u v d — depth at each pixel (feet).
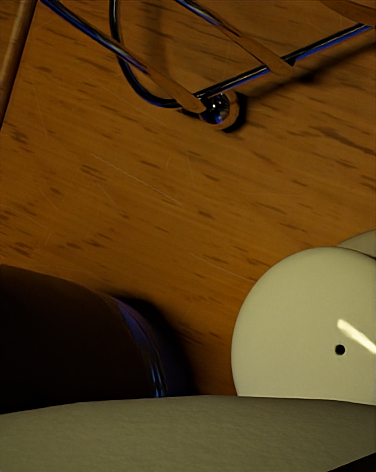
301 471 0.177
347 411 0.196
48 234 1.319
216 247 1.206
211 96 1.162
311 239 1.151
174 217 1.234
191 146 1.228
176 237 1.231
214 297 1.204
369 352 0.836
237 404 0.197
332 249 0.873
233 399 0.200
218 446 0.182
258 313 0.885
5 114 1.364
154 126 1.254
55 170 1.319
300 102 1.166
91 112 1.298
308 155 1.158
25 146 1.343
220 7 1.220
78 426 0.190
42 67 1.337
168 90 1.117
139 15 1.272
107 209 1.279
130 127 1.269
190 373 1.213
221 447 0.182
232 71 1.208
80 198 1.298
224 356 1.194
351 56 1.141
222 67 1.215
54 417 0.195
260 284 0.894
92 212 1.289
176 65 1.244
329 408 0.197
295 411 0.195
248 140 1.194
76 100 1.309
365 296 0.844
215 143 1.214
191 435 0.185
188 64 1.236
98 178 1.287
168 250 1.236
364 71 1.133
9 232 1.348
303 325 0.860
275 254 1.171
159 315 1.237
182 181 1.232
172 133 1.241
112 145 1.280
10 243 1.346
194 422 0.189
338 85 1.146
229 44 1.212
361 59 1.135
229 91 1.181
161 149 1.247
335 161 1.143
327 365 0.848
